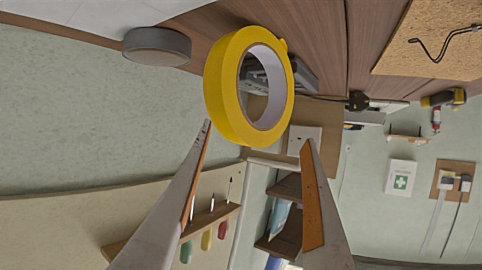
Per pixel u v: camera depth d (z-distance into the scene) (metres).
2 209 0.171
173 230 0.079
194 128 0.450
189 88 0.429
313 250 0.076
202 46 0.249
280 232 0.941
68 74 0.248
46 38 0.218
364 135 2.098
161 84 0.372
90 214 0.263
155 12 0.165
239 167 0.587
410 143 1.625
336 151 0.426
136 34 0.198
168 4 0.149
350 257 0.061
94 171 0.286
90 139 0.280
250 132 0.163
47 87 0.228
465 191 0.906
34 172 0.219
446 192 1.144
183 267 0.434
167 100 0.386
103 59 0.285
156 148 0.375
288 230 0.956
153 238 0.076
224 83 0.143
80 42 0.255
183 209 0.089
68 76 0.248
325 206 0.084
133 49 0.205
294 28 0.160
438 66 0.118
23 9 0.143
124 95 0.318
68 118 0.254
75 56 0.252
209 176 0.476
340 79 0.289
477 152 0.869
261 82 0.302
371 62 0.187
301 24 0.150
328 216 0.079
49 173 0.235
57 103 0.240
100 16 0.173
